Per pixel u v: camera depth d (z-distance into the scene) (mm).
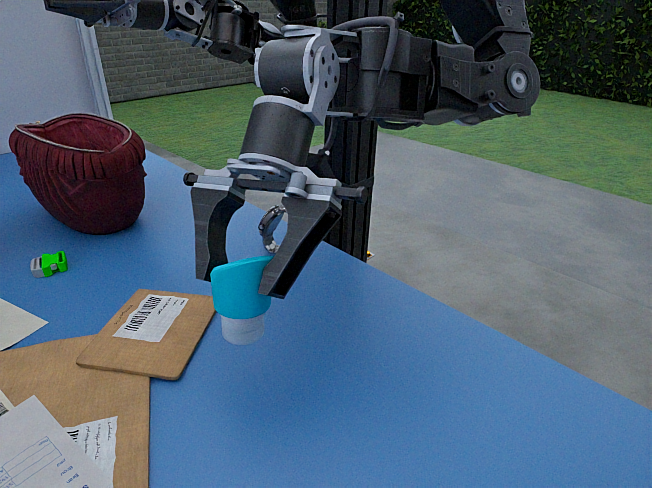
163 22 601
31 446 309
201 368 391
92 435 322
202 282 510
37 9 862
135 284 503
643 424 343
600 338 1504
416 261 1939
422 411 355
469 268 1896
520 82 405
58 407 343
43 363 382
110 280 509
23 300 471
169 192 742
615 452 320
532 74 407
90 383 367
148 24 589
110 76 4627
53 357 389
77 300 474
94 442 317
